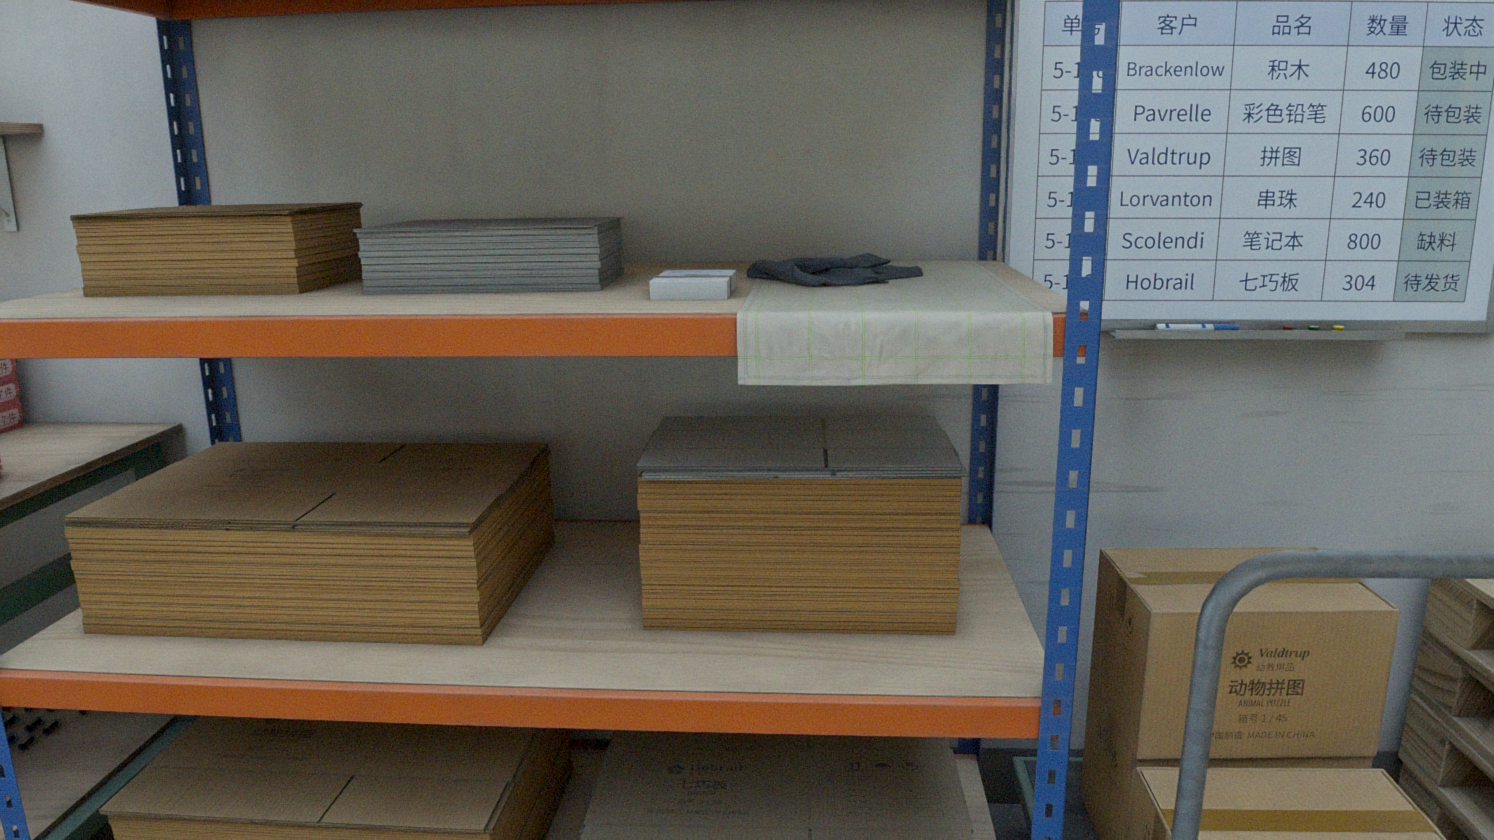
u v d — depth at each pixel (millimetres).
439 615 1488
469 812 1561
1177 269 1834
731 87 1821
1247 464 1926
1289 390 1887
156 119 1897
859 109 1816
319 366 1995
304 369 1998
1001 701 1325
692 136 1845
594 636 1520
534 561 1764
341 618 1499
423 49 1837
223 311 1311
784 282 1526
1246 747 1511
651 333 1228
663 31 1805
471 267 1453
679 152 1854
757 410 1961
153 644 1498
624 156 1861
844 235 1871
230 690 1385
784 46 1798
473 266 1453
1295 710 1494
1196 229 1815
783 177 1853
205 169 1911
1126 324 1858
